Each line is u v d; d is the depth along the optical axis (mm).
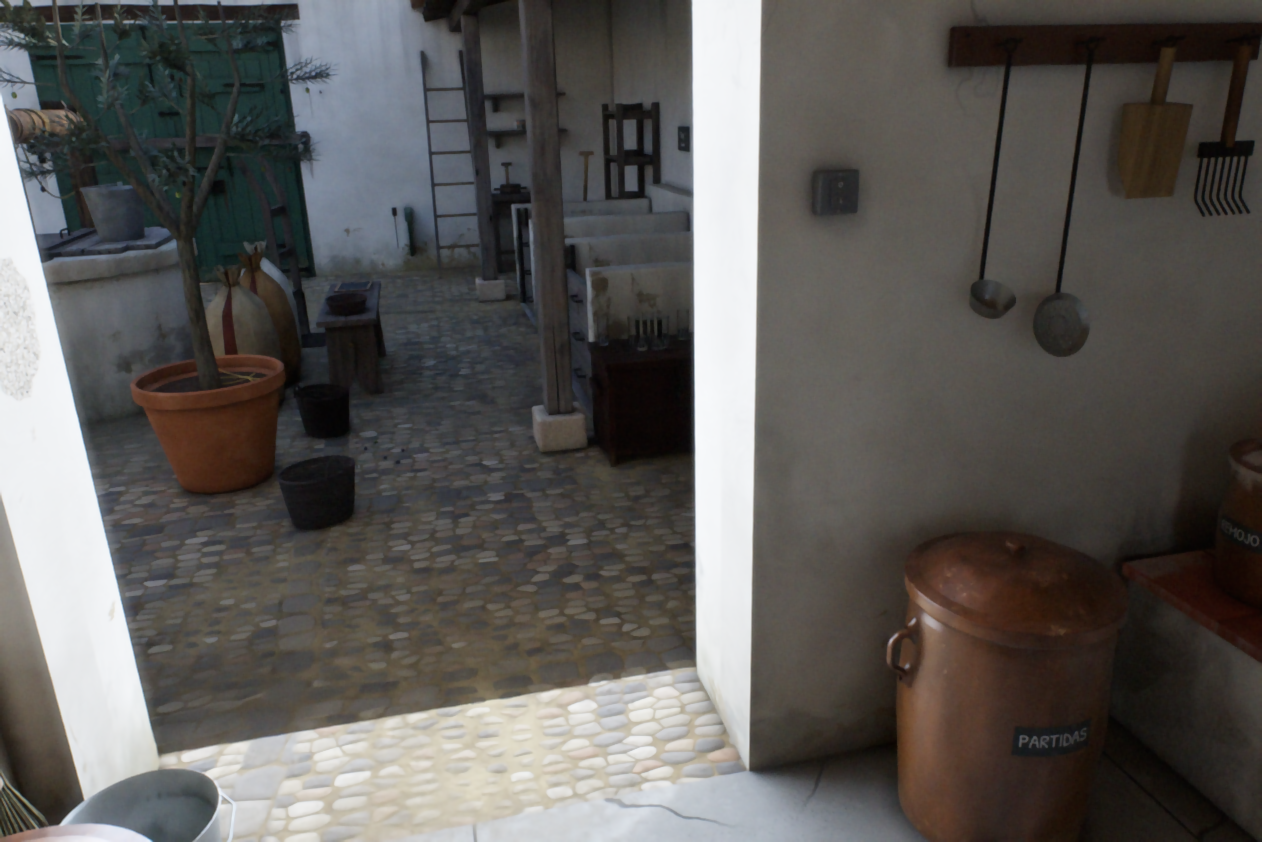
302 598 2939
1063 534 2136
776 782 2091
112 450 4289
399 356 5769
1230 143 1821
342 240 8574
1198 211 1948
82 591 1859
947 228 1823
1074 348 1870
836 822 1971
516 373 5332
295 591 2983
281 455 4166
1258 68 1874
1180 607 2001
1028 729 1689
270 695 2455
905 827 1953
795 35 1634
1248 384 2125
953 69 1723
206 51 7798
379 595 2944
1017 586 1692
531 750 2218
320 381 5286
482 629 2736
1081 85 1795
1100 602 1690
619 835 1953
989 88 1752
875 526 2003
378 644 2675
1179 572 2105
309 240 8506
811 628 2047
